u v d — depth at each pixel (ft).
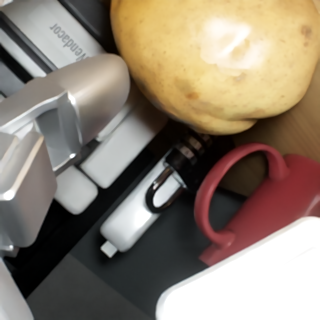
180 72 0.436
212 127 0.499
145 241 2.488
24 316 0.245
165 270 2.558
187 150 1.040
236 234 0.857
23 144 0.339
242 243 0.832
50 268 2.095
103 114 0.432
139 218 1.163
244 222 0.867
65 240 2.108
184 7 0.416
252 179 1.314
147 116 1.029
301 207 0.823
